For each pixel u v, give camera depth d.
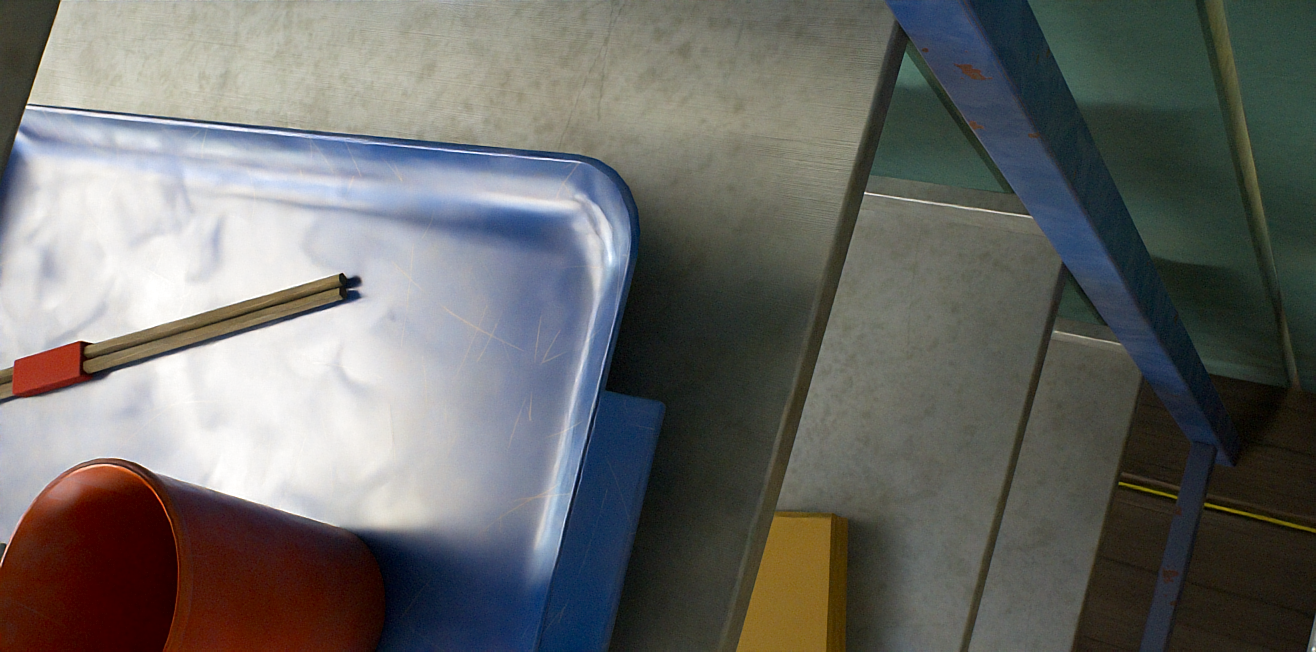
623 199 0.385
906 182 0.615
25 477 0.522
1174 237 0.767
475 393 0.421
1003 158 0.469
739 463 0.374
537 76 0.442
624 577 0.360
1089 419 0.830
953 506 0.600
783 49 0.397
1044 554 0.825
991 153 0.467
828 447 0.636
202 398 0.483
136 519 0.395
